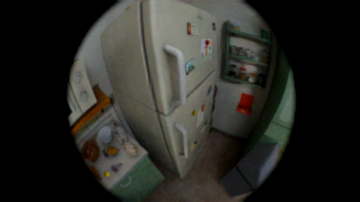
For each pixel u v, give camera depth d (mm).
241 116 1311
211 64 673
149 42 265
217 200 799
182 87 329
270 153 480
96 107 394
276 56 652
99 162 479
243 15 652
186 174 1110
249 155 674
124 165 510
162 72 319
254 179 451
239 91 1168
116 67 480
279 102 541
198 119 750
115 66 484
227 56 951
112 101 781
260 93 992
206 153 1433
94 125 667
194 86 539
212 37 575
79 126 303
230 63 1068
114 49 407
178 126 467
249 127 1300
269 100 833
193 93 557
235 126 1454
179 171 824
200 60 516
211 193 910
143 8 203
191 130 696
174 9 255
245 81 961
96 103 418
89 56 491
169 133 478
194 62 469
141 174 659
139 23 246
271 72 786
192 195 924
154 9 202
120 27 300
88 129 608
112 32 350
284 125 541
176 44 329
